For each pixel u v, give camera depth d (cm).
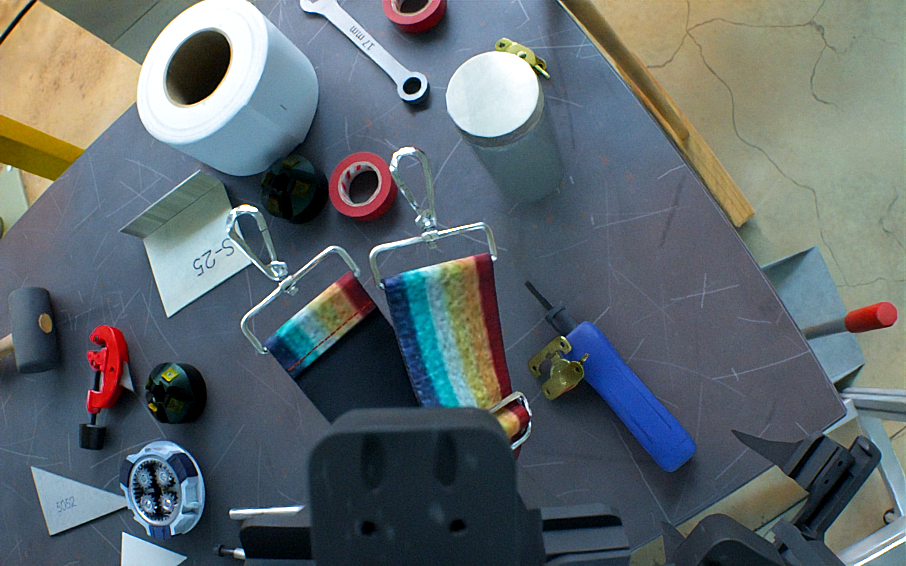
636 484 50.7
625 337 52.3
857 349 120.8
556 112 55.7
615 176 53.8
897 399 87.6
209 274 63.2
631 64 79.9
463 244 56.7
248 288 61.9
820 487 29.3
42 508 66.8
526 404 30.0
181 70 56.9
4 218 186.4
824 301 123.6
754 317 49.6
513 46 56.9
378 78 60.7
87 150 70.6
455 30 59.1
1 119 123.9
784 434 48.0
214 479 60.9
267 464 59.5
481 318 28.8
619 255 53.1
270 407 60.0
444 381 27.7
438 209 57.6
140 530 62.9
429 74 59.3
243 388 61.0
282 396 59.8
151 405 59.2
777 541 28.9
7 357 71.2
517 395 29.5
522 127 39.6
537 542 22.3
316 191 58.3
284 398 59.7
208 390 62.0
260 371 60.7
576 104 55.3
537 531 22.1
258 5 65.9
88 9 116.5
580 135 54.9
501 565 13.8
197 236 64.1
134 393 64.6
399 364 28.8
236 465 60.4
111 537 63.9
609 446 51.7
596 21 65.4
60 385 67.9
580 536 20.9
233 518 58.7
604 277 53.2
